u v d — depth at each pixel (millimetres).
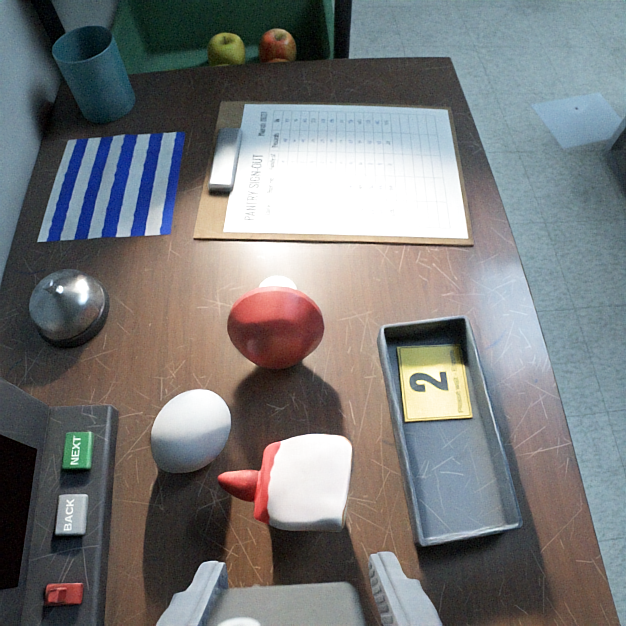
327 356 486
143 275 529
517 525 383
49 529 387
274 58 899
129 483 427
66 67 561
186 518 414
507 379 474
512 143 1650
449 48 1903
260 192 576
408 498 408
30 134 608
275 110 643
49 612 358
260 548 403
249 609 93
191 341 493
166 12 897
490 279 527
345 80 680
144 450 442
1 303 513
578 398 1226
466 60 1867
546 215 1503
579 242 1456
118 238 553
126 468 433
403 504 420
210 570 192
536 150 1636
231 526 411
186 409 398
